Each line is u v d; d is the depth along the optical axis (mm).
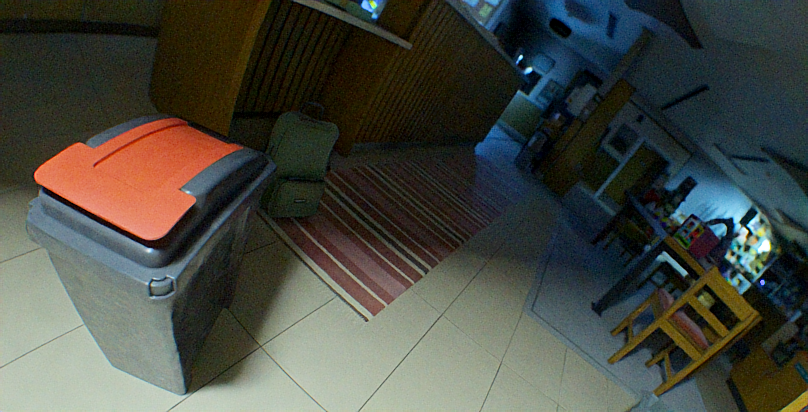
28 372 244
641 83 6202
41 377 264
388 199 1672
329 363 804
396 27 1424
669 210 4630
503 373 1195
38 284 338
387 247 1356
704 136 6008
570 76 7461
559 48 7282
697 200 7462
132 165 281
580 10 4679
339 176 1547
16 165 369
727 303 1402
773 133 3327
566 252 2838
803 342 4286
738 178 6408
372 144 2008
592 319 2069
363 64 1506
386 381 875
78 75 710
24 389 222
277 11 1023
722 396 2616
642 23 3623
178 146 362
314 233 1136
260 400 607
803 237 5311
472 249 1822
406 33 1423
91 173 224
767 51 2105
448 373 1040
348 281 1072
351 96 1589
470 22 1674
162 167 316
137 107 900
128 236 249
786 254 5715
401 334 1049
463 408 961
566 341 1651
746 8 1841
